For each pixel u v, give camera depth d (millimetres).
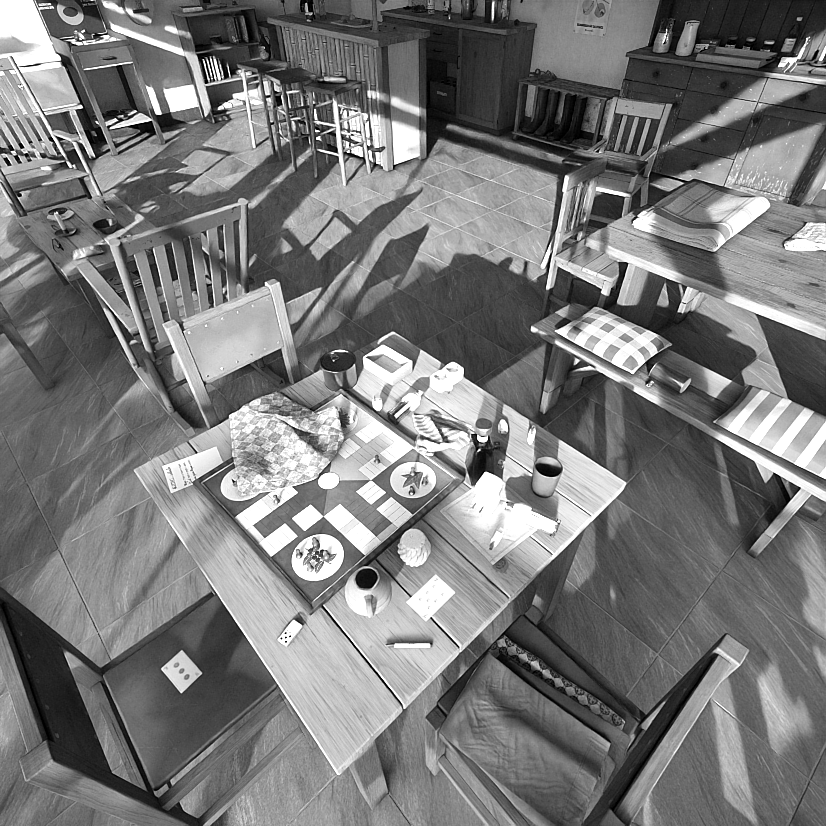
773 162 3798
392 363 1635
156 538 2076
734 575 1915
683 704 846
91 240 2980
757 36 3885
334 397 1518
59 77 4760
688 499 2157
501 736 1141
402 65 4427
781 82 3553
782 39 3794
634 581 1904
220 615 1378
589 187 2690
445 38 5352
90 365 2875
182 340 1632
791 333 2948
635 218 2298
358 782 1272
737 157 3938
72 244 2948
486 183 4608
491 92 5261
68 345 3010
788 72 3540
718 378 2012
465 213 4179
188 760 1152
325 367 1515
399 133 4756
